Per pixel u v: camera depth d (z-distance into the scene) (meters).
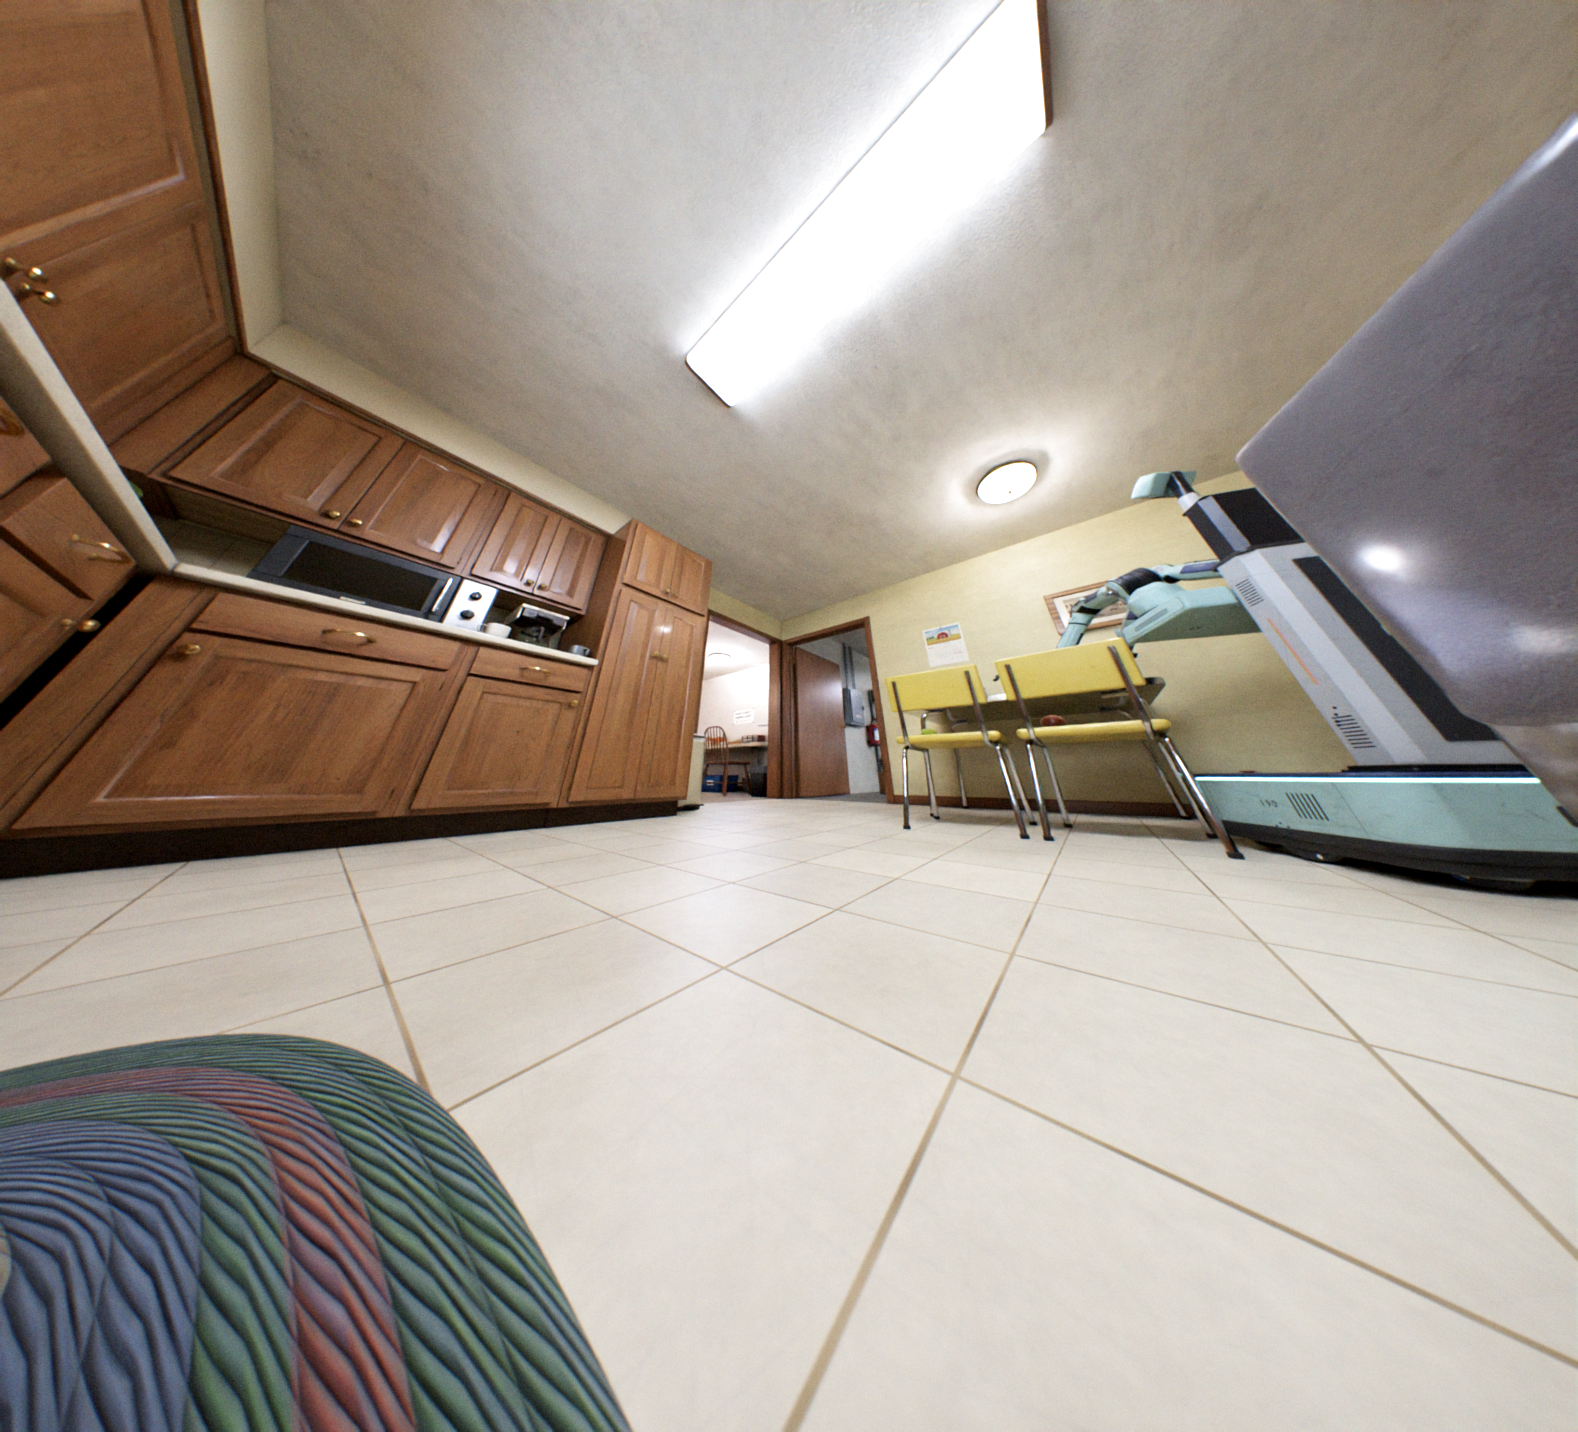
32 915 0.521
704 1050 0.264
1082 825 1.471
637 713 1.739
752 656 5.288
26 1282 0.139
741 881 0.689
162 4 0.687
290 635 1.004
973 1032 0.283
